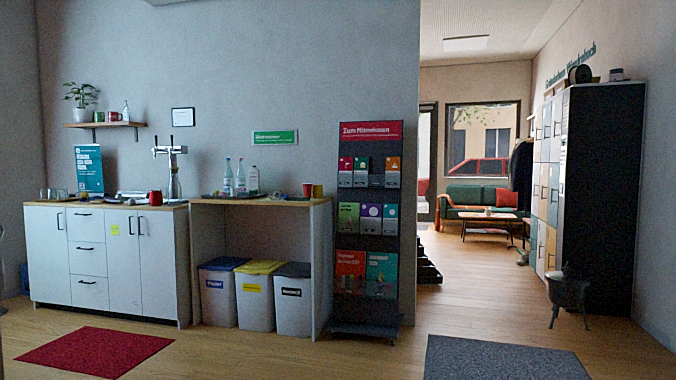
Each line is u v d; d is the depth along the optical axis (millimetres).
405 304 2812
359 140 2697
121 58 3352
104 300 2918
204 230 2914
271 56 2948
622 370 2206
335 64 2810
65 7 3481
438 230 6636
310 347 2497
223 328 2788
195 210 2805
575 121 2922
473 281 3849
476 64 6845
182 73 3188
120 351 2445
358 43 2749
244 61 3017
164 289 2746
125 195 3353
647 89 2778
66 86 3556
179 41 3170
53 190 3712
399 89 2694
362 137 2692
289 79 2922
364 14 2719
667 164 2507
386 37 2689
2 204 3359
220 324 2813
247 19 2979
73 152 3599
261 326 2714
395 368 2239
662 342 2510
